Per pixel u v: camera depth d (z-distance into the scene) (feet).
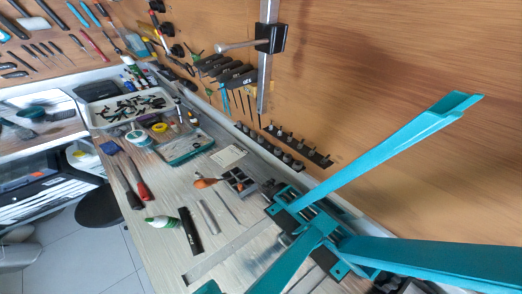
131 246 3.903
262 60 0.771
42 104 3.297
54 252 3.845
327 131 0.995
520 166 0.495
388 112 0.667
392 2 0.464
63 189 3.596
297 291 1.374
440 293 1.370
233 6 0.884
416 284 1.333
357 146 0.902
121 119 2.993
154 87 3.598
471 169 0.590
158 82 3.981
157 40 2.195
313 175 1.507
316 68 0.770
